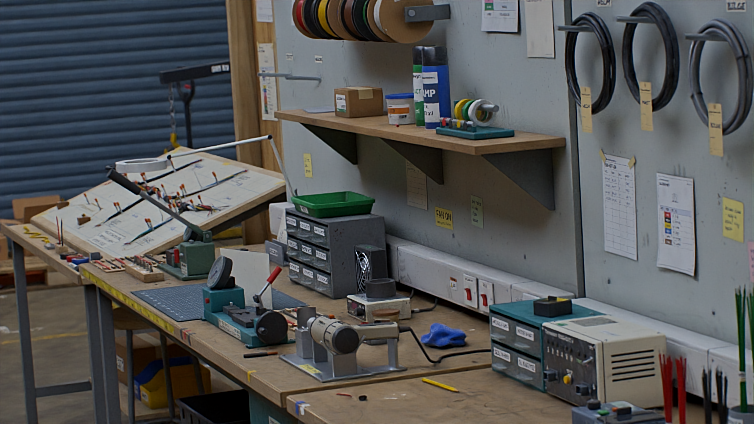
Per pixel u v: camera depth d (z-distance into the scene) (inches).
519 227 181.09
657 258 154.80
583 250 168.47
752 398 138.29
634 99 156.55
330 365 170.40
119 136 506.03
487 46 183.95
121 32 504.44
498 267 186.84
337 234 204.77
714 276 147.07
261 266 201.40
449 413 150.64
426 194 203.04
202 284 220.08
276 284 217.63
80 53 501.52
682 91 148.89
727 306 145.66
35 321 409.80
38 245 281.41
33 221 304.77
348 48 222.25
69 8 499.24
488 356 171.26
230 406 245.27
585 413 138.52
